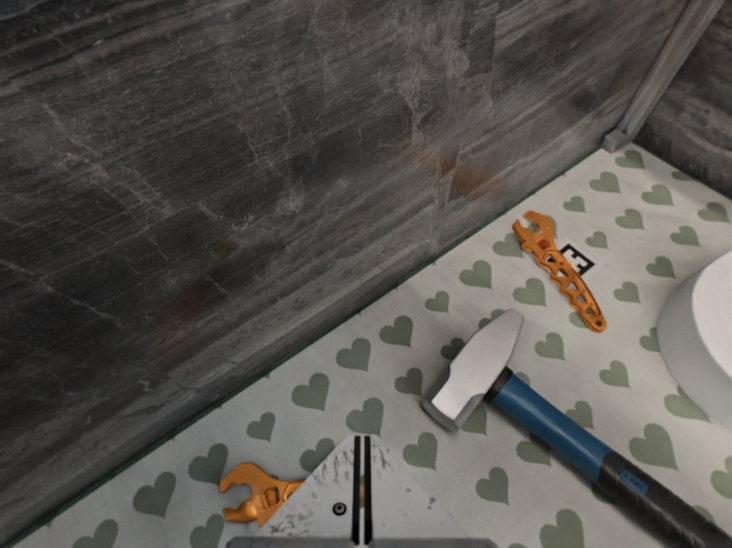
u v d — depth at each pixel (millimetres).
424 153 286
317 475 110
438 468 324
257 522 314
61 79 134
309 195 246
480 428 338
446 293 406
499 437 333
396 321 394
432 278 416
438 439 336
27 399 225
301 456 337
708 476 309
